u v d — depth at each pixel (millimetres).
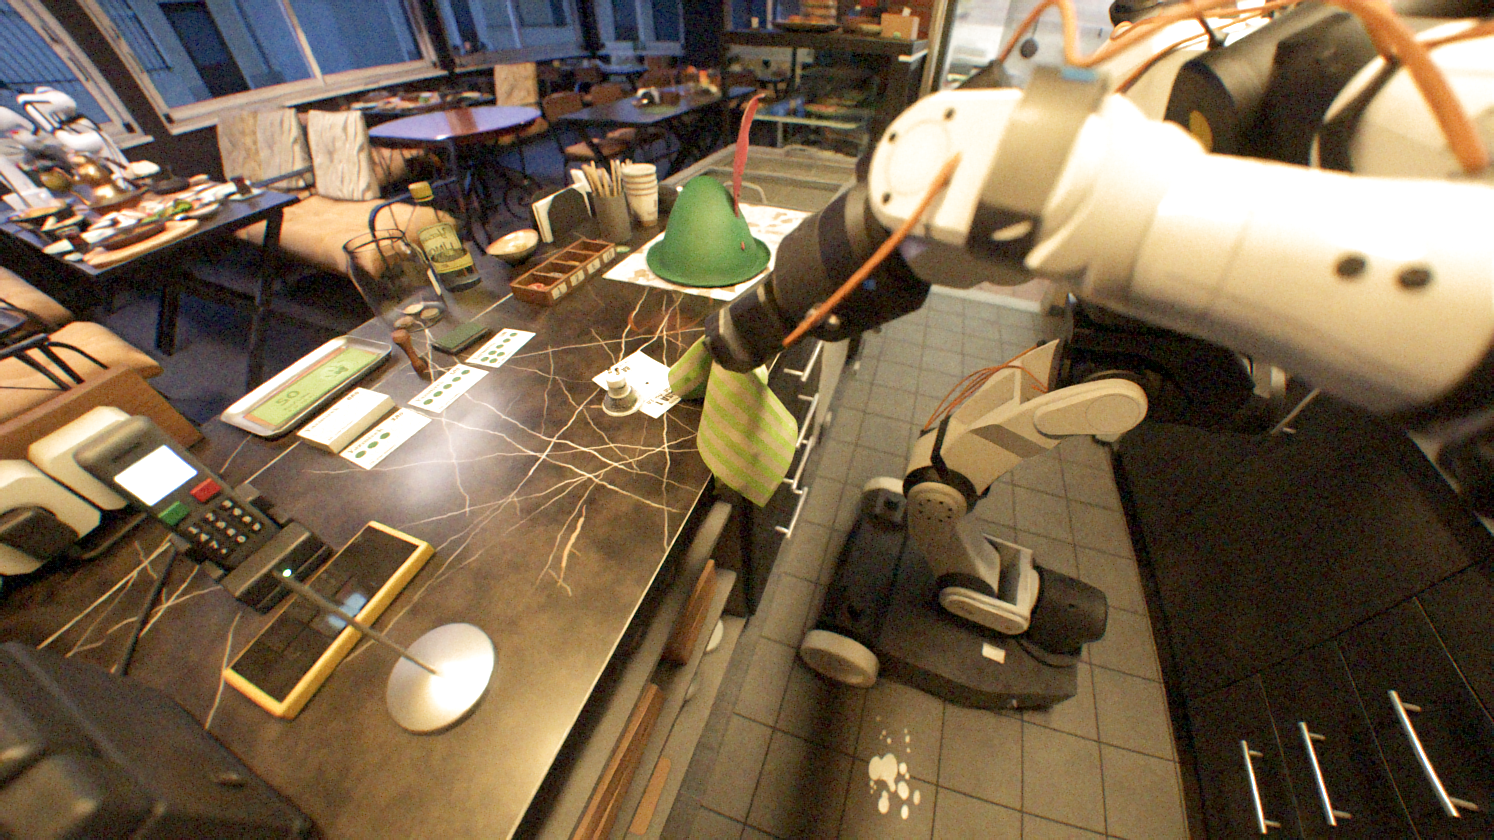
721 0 5376
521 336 628
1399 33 103
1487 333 85
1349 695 628
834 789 962
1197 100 257
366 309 2394
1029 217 157
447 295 713
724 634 1101
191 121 2719
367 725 281
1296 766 677
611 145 3281
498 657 321
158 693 263
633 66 5431
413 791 257
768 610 1266
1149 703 1086
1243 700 840
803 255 273
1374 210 103
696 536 722
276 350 2097
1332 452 787
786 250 287
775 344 325
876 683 1131
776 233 924
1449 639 507
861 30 1467
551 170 4426
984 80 210
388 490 427
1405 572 595
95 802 139
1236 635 911
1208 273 137
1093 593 952
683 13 5595
